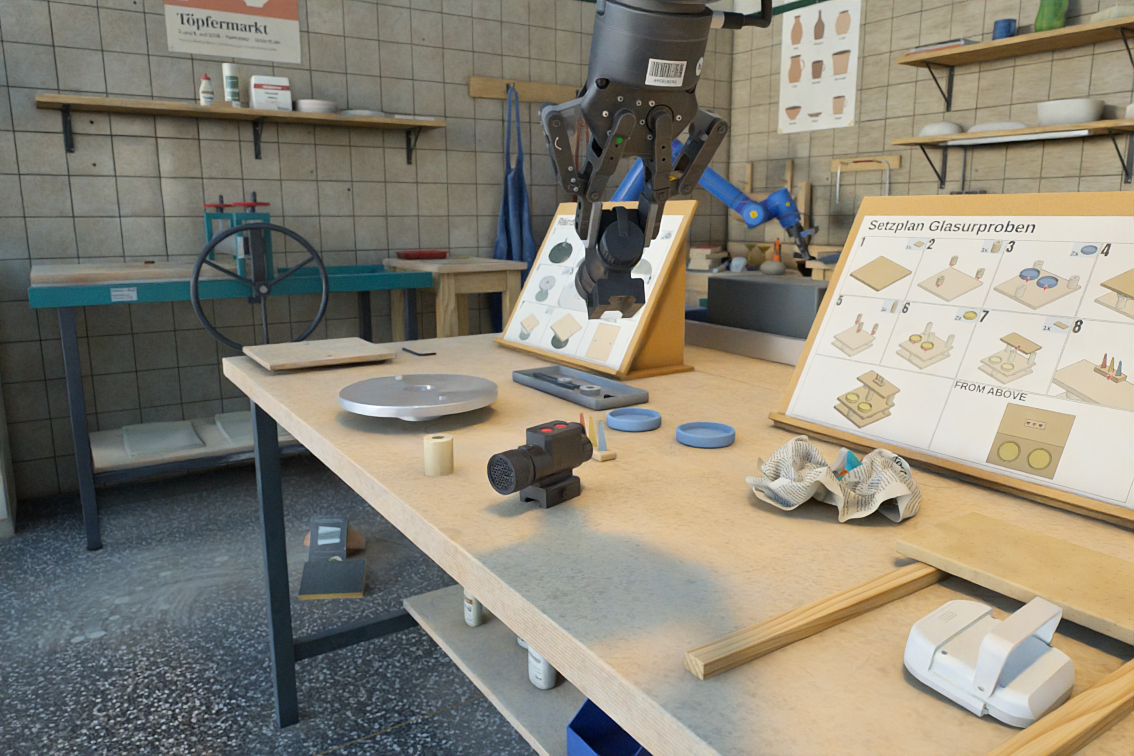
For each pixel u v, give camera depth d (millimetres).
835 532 725
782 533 723
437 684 1878
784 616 550
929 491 831
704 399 1242
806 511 776
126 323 3167
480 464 922
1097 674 502
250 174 3333
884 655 523
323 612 2217
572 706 1463
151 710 1779
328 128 3476
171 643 2057
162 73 3105
